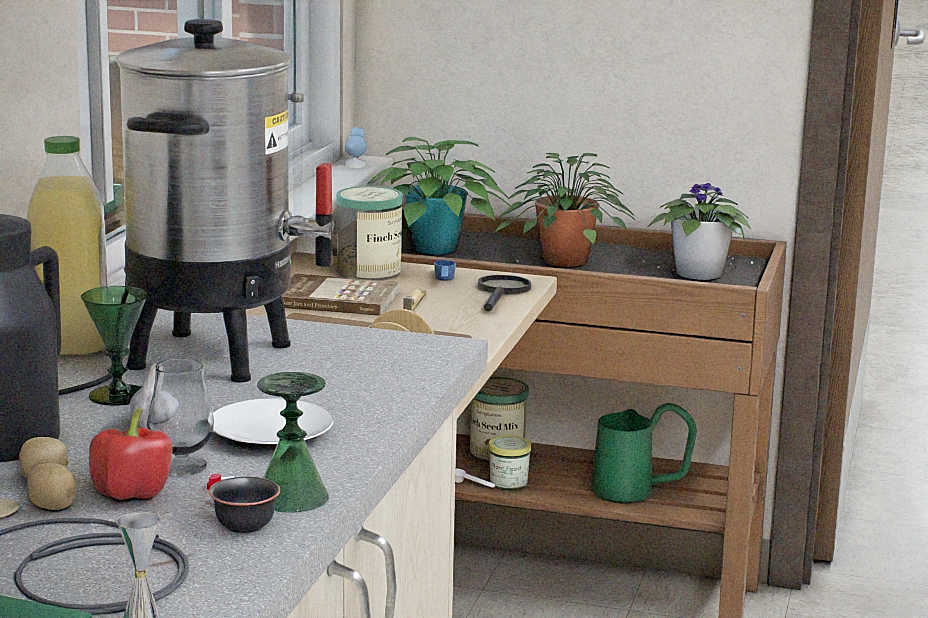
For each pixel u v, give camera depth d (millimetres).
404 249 3571
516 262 3504
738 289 3244
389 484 1993
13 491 1869
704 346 3291
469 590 3722
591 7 3539
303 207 3266
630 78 3558
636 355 3330
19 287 1914
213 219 2140
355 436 2040
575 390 3774
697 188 3378
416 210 3420
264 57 2147
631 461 3479
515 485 3544
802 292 3577
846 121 3493
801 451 3671
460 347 2350
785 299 3603
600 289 3312
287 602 1696
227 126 2112
